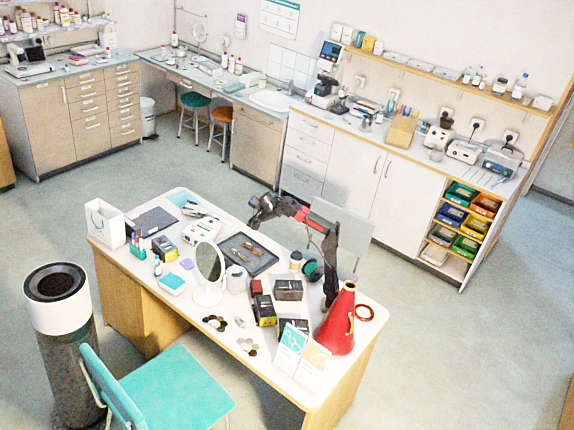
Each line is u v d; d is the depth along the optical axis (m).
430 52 3.415
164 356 2.221
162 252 2.332
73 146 4.073
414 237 3.521
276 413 2.555
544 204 4.713
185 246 2.466
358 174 3.600
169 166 4.450
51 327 1.864
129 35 4.538
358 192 3.671
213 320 2.085
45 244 3.400
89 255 3.362
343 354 2.006
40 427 2.344
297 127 3.781
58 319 1.846
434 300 3.412
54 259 3.289
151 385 2.092
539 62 3.016
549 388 2.904
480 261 3.755
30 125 3.671
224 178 4.396
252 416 2.524
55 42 3.986
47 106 3.714
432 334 3.146
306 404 1.813
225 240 2.518
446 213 3.415
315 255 2.943
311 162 3.842
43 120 3.740
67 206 3.782
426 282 3.559
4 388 2.485
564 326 3.356
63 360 1.995
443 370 2.919
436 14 3.282
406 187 3.386
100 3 4.153
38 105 3.650
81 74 3.825
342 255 3.697
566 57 2.915
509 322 3.322
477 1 3.091
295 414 2.563
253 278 2.334
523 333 3.253
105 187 4.054
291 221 3.978
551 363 3.067
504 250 4.006
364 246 2.721
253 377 2.718
